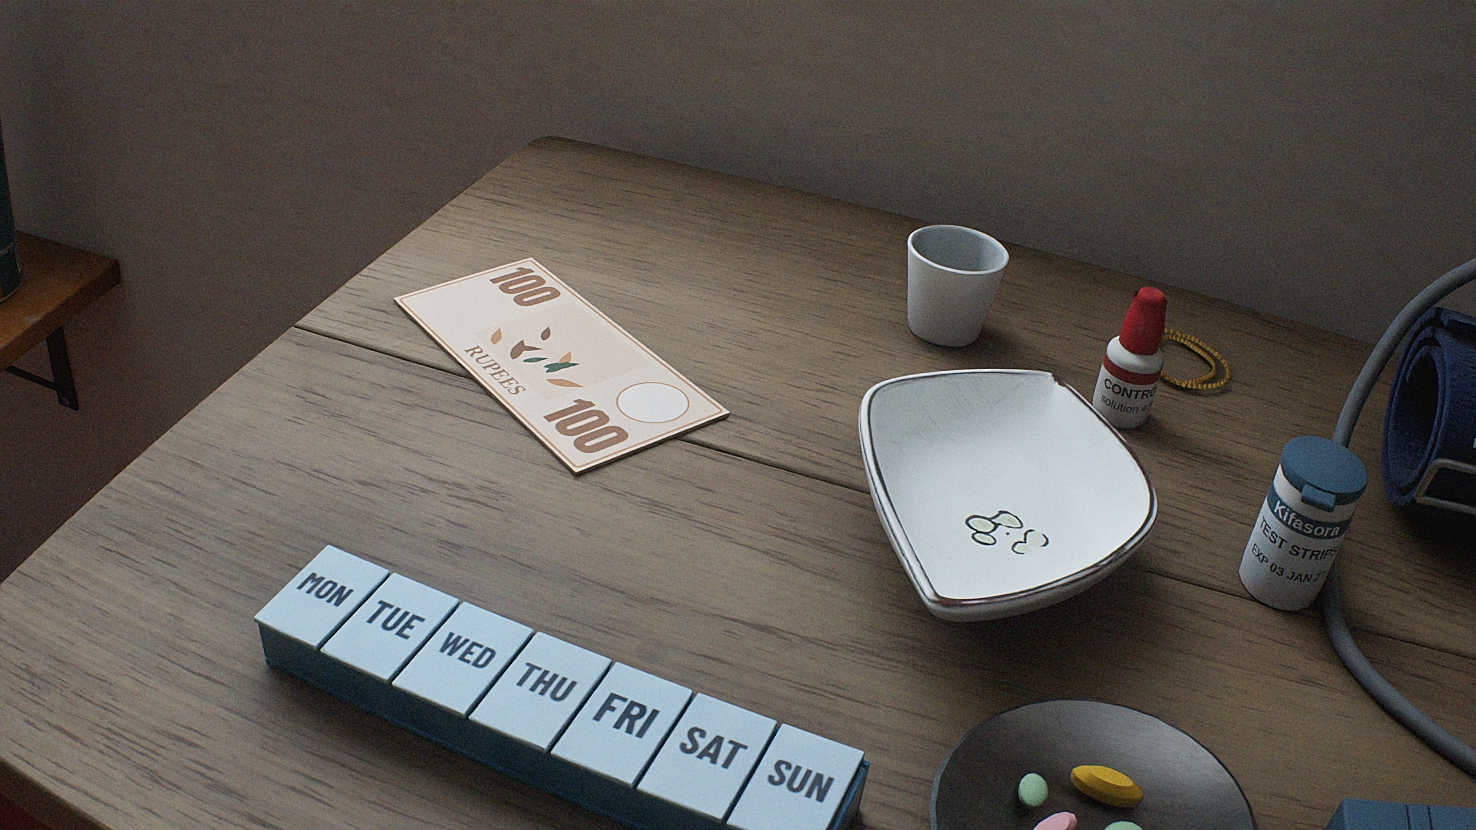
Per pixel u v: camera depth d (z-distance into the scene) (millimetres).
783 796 317
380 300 534
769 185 657
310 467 440
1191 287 642
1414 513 475
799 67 655
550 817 331
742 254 593
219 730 339
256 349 895
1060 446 462
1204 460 493
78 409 1011
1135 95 602
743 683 378
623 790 323
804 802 315
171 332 920
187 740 334
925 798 347
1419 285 594
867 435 413
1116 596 423
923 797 347
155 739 332
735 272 579
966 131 642
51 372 1005
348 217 804
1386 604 428
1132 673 393
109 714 336
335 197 800
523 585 403
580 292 553
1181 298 602
